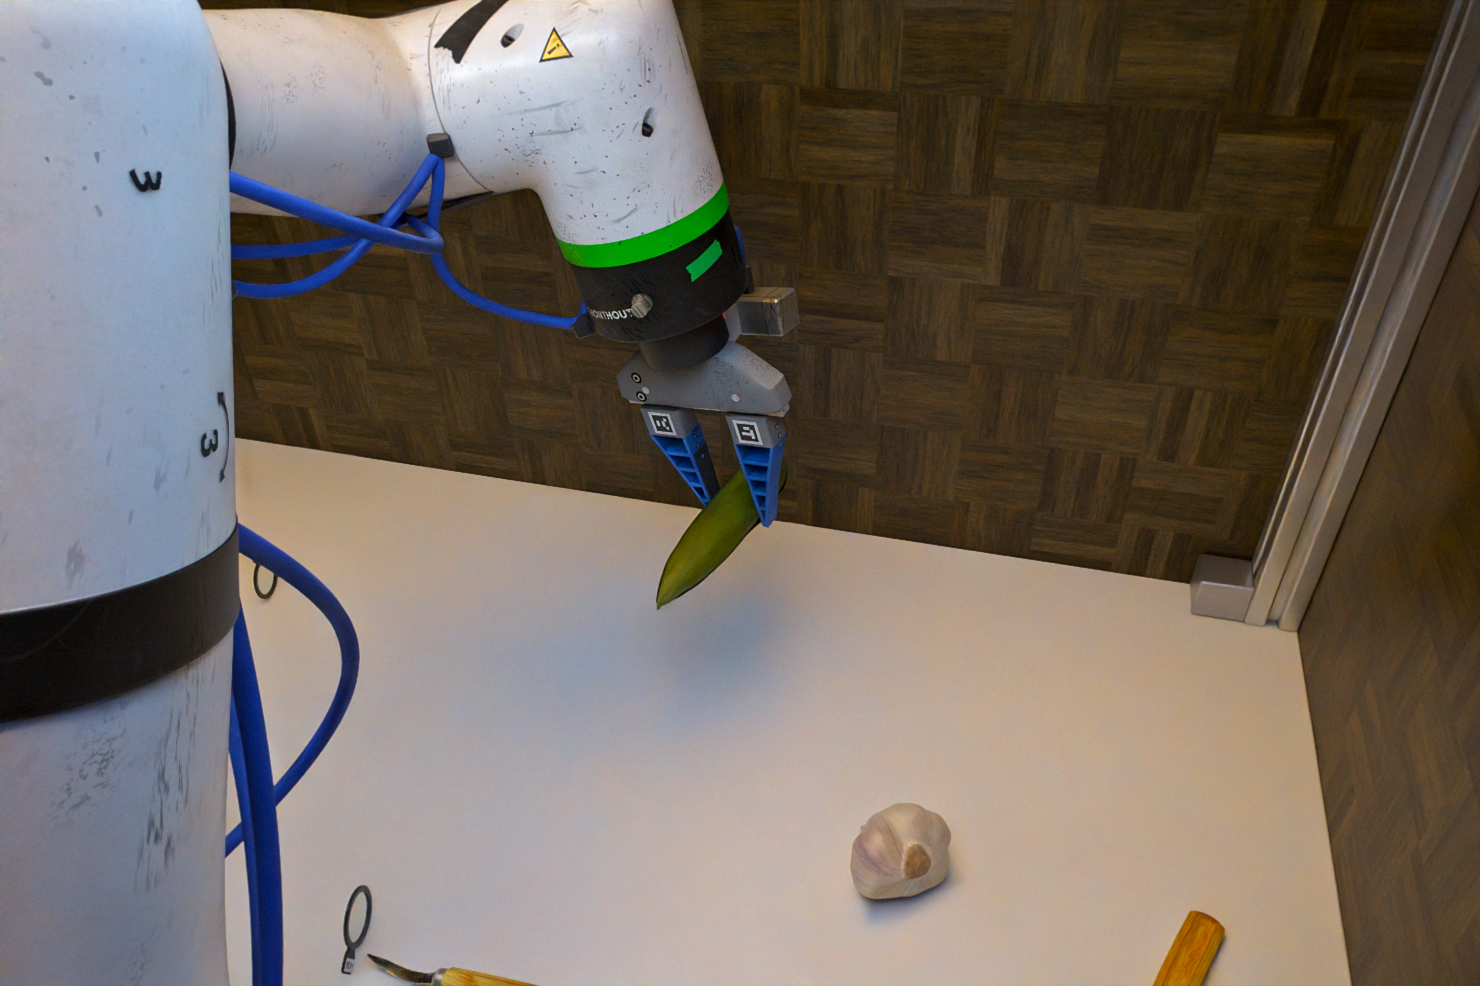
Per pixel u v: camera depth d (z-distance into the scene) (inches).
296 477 42.59
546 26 21.98
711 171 24.44
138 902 9.15
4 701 7.80
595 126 22.51
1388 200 26.98
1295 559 33.28
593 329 27.01
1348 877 27.14
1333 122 26.78
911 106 29.31
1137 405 32.91
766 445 28.14
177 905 9.61
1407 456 27.42
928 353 33.76
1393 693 26.04
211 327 8.75
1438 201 26.11
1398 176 26.59
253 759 12.28
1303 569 33.01
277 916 13.05
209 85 8.34
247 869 14.49
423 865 29.23
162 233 7.98
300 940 27.69
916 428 35.56
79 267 7.46
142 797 8.91
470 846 29.63
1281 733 31.55
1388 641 26.85
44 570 7.76
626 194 23.38
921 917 27.58
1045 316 31.96
